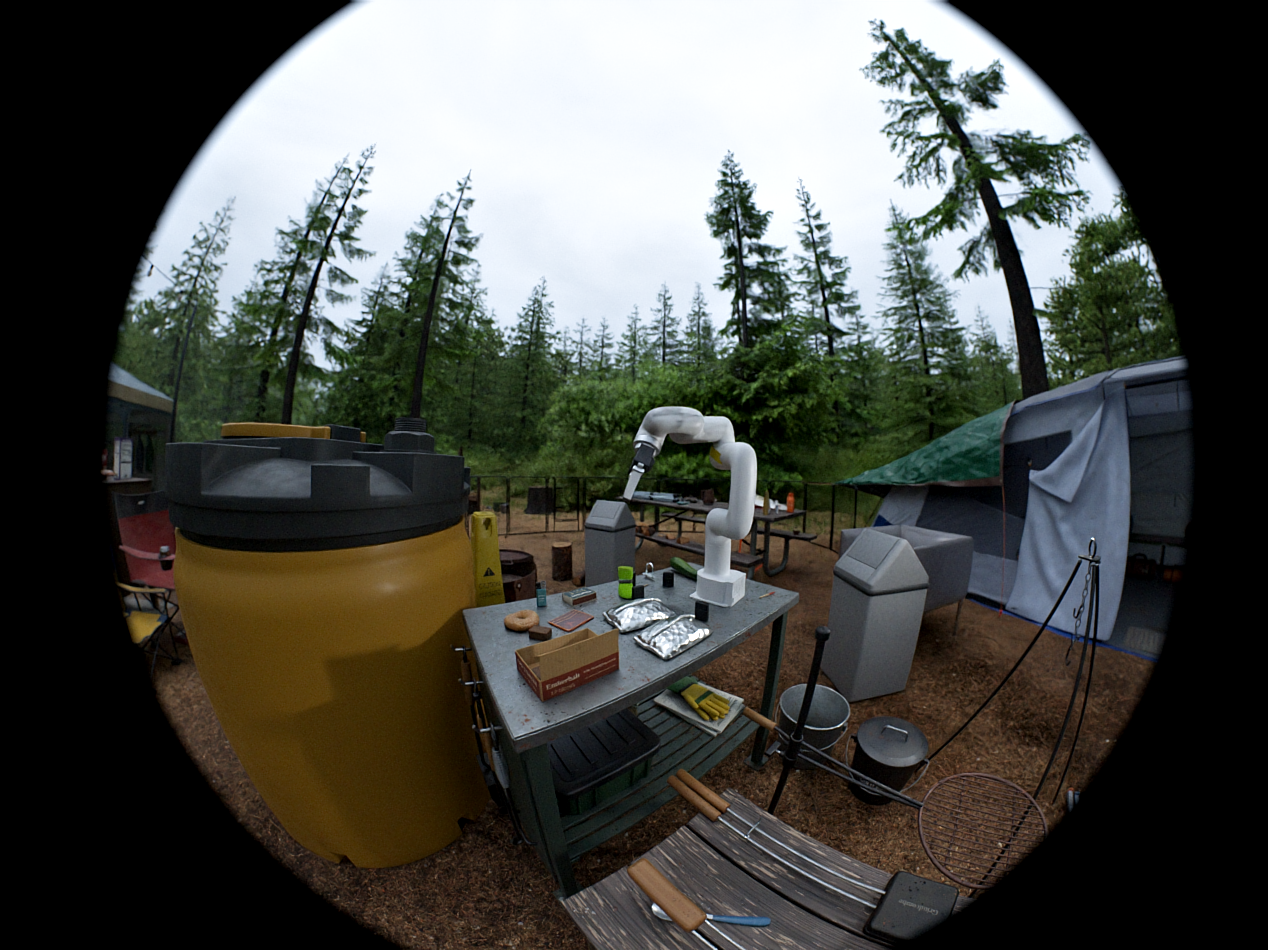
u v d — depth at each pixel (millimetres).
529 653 532
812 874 238
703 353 20985
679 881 266
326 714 349
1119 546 707
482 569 1345
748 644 1822
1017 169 2766
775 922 164
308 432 609
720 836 355
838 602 1395
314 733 317
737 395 8434
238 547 308
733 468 817
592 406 10541
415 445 681
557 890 386
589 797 533
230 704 218
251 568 314
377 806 352
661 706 974
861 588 1206
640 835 604
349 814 296
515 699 426
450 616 694
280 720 276
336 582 434
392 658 500
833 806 621
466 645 757
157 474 1786
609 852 536
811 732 811
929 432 7122
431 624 619
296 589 367
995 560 1773
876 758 612
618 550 2691
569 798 484
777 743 617
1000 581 1668
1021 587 1452
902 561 1141
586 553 2784
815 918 152
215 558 269
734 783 803
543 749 388
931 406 6691
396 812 380
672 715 926
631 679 512
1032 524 1479
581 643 488
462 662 630
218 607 249
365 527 495
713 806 429
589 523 2774
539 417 16725
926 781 581
